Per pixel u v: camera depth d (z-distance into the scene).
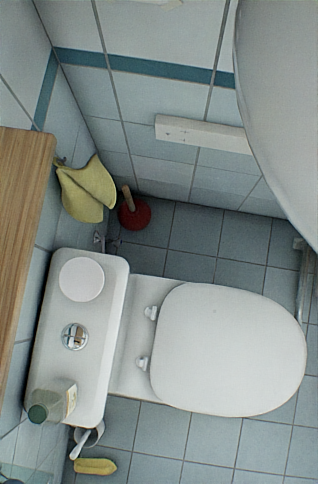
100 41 0.769
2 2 0.580
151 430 1.711
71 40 0.779
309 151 0.221
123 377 1.347
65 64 0.872
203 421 1.716
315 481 1.677
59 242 1.112
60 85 0.902
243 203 1.704
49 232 1.011
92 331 0.991
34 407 0.768
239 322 1.323
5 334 0.378
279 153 0.258
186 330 1.319
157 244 1.823
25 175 0.400
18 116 0.718
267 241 1.824
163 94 0.933
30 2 0.671
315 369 1.745
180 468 1.689
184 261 1.812
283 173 0.267
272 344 1.313
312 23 0.168
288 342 1.315
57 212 1.049
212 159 1.280
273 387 1.295
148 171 1.506
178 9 0.647
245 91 0.283
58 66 0.870
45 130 0.862
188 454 1.697
